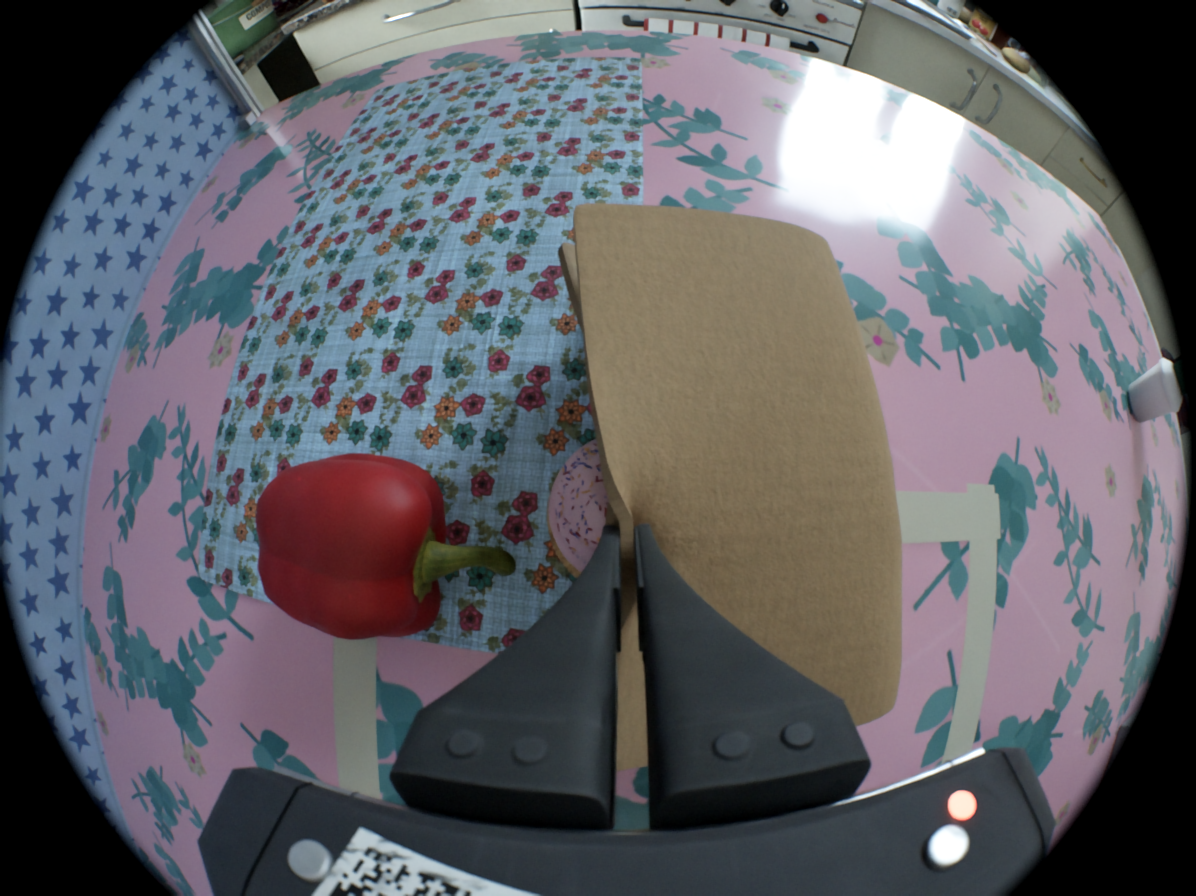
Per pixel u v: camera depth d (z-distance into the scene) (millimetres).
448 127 266
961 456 192
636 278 146
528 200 239
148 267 266
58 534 177
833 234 227
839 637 136
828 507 140
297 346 227
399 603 140
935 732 159
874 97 272
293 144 293
